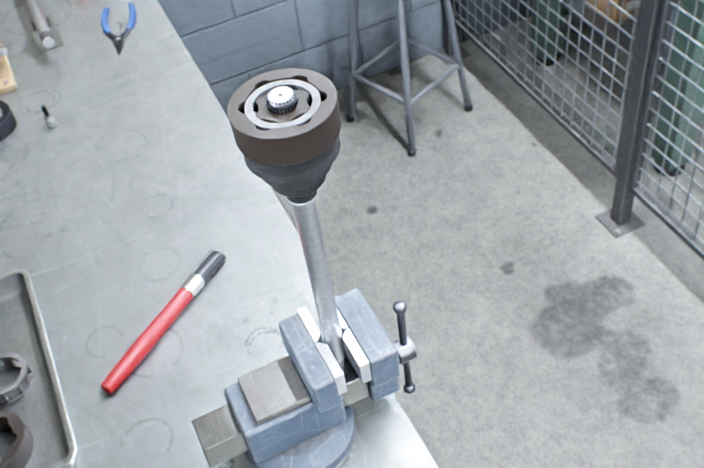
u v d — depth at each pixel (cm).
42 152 158.7
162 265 136.1
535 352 224.1
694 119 247.0
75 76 173.9
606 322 228.0
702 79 236.6
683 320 225.7
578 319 229.6
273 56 287.7
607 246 245.5
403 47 256.3
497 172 270.8
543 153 274.3
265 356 121.9
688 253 240.5
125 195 148.2
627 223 249.6
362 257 253.2
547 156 273.1
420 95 270.9
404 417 112.8
